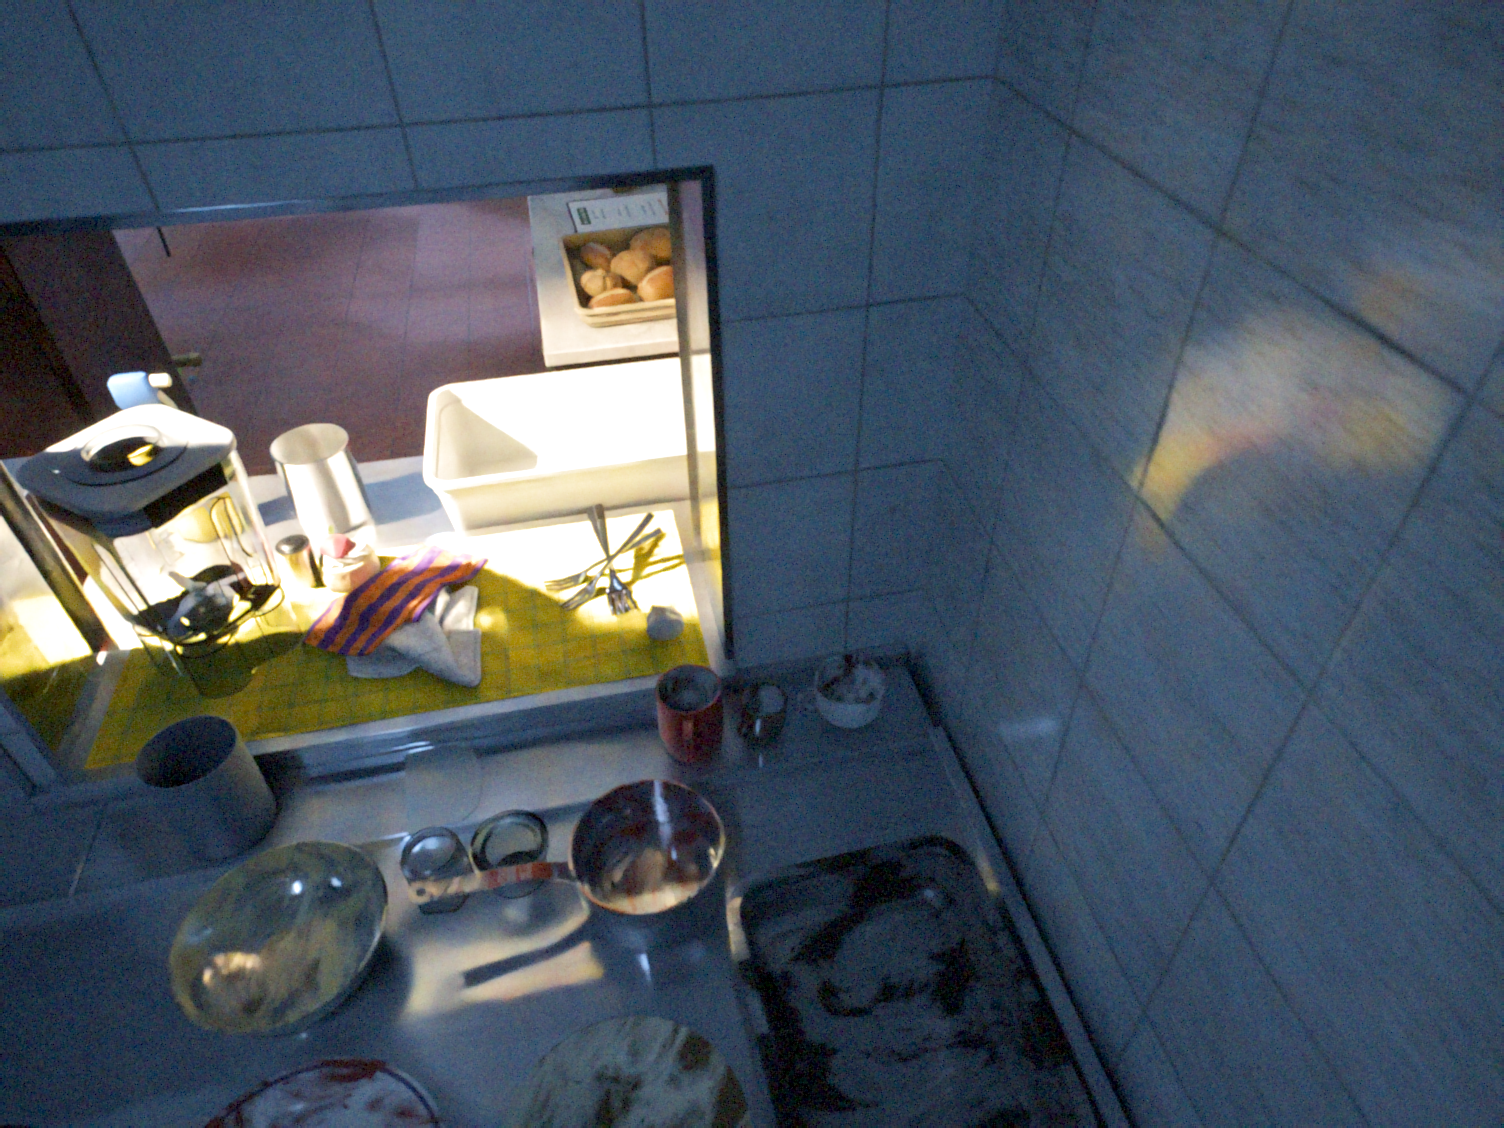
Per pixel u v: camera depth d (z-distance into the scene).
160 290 4.295
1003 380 0.921
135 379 1.373
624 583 1.368
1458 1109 0.518
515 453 1.701
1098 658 0.819
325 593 1.366
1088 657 0.836
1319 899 0.596
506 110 0.793
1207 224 0.603
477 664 1.249
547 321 2.007
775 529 1.133
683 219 1.009
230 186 0.789
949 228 0.936
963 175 0.905
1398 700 0.512
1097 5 0.686
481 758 1.197
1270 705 0.611
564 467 1.435
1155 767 0.756
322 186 0.802
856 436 1.071
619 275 2.093
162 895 1.088
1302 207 0.527
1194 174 0.609
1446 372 0.456
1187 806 0.721
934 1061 0.932
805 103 0.836
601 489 1.484
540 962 1.017
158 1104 0.925
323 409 3.524
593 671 1.242
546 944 1.032
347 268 4.442
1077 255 0.758
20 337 2.558
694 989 0.992
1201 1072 0.761
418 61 0.759
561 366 1.947
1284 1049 0.654
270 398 3.589
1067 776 0.912
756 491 1.092
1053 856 0.972
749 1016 0.970
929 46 0.827
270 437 3.391
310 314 4.099
